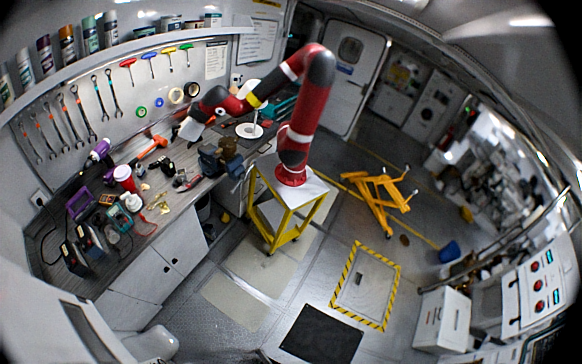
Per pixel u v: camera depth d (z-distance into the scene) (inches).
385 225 77.83
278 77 26.12
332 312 53.50
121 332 27.47
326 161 104.76
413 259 71.17
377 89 170.61
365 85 93.18
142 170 33.78
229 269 58.33
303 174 45.13
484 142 89.15
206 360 37.28
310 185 45.66
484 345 26.97
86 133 24.35
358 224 79.86
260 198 80.01
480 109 101.48
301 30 169.74
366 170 107.14
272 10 48.55
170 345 36.64
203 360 37.05
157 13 22.94
